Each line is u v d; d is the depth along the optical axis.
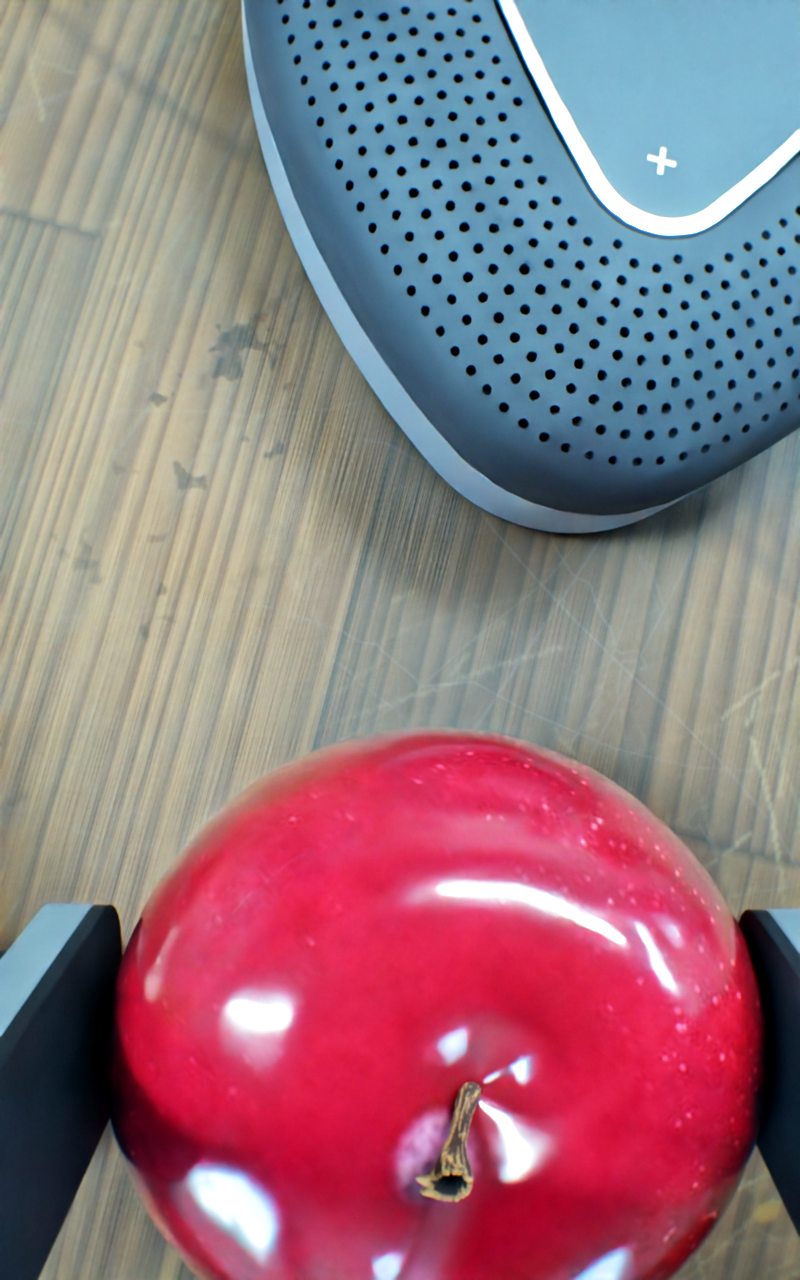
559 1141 0.082
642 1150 0.081
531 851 0.086
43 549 0.137
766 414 0.121
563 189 0.113
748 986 0.091
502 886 0.084
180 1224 0.083
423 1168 0.082
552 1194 0.081
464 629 0.142
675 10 0.117
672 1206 0.082
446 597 0.142
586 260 0.113
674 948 0.086
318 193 0.121
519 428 0.117
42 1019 0.086
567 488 0.122
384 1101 0.080
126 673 0.136
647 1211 0.082
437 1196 0.079
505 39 0.115
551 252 0.113
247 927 0.083
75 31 0.144
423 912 0.082
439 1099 0.084
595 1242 0.081
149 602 0.137
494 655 0.142
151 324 0.141
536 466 0.120
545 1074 0.083
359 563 0.141
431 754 0.095
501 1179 0.082
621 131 0.115
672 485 0.122
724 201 0.115
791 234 0.116
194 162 0.144
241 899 0.085
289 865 0.086
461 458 0.130
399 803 0.088
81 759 0.134
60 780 0.134
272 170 0.138
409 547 0.142
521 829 0.087
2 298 0.139
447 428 0.126
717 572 0.147
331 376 0.143
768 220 0.116
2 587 0.135
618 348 0.113
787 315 0.117
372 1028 0.080
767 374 0.118
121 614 0.137
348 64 0.116
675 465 0.119
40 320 0.140
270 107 0.126
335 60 0.116
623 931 0.085
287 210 0.138
